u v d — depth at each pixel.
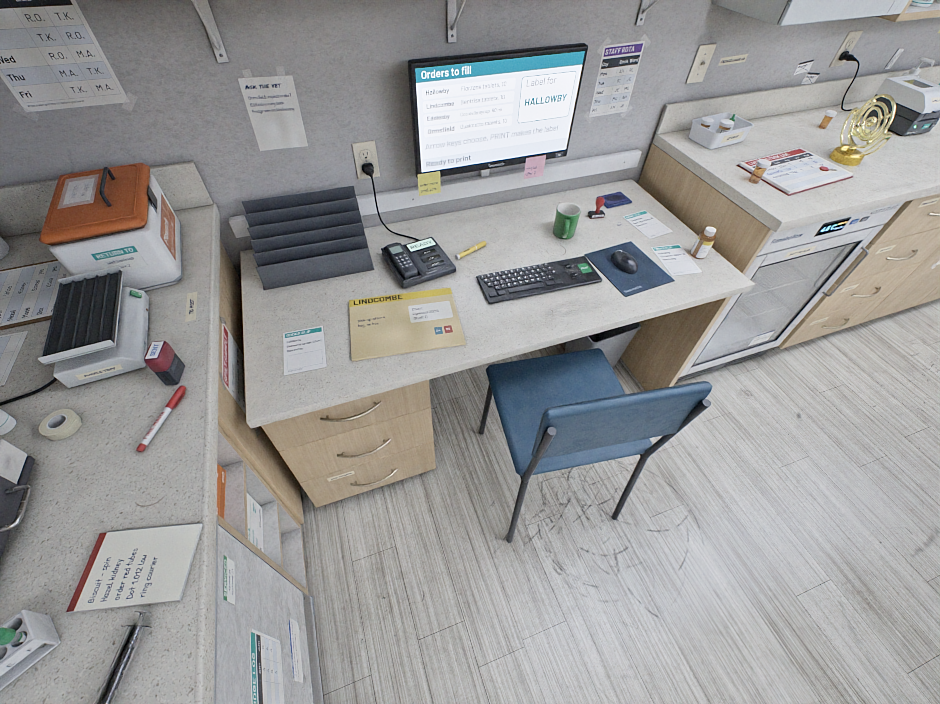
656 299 1.289
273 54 1.072
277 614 0.992
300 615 1.166
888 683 1.299
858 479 1.714
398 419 1.307
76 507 0.695
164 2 0.943
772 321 1.819
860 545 1.553
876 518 1.616
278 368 1.099
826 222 1.383
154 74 1.023
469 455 1.751
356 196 1.407
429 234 1.481
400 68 1.189
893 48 1.736
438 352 1.142
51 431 0.761
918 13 1.381
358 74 1.165
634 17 1.304
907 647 1.358
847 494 1.674
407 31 1.132
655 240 1.480
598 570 1.484
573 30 1.271
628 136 1.607
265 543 1.184
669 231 1.514
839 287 1.751
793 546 1.546
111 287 0.903
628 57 1.386
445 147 1.288
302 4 1.022
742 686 1.287
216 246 1.159
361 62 1.147
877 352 2.147
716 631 1.376
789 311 1.804
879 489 1.689
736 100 1.627
